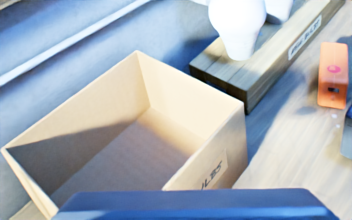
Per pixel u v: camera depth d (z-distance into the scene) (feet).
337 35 1.833
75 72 1.304
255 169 1.277
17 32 1.098
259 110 1.495
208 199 0.437
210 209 0.405
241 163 1.236
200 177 1.037
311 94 1.531
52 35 1.192
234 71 1.499
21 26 1.102
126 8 1.367
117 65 1.357
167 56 1.678
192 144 1.383
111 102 1.383
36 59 1.142
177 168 1.305
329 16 1.915
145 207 0.414
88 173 1.335
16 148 1.124
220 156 1.095
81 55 1.303
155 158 1.352
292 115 1.452
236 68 1.513
